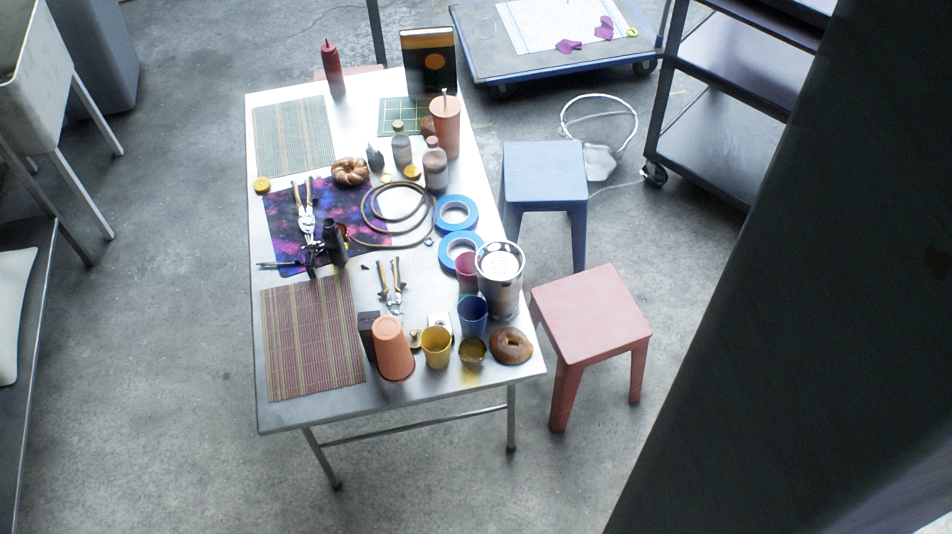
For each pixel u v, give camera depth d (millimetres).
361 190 2046
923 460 89
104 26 3009
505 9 3407
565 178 2430
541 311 2127
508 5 3425
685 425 171
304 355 1739
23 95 2276
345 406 1661
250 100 2294
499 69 3154
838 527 117
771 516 132
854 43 84
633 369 2208
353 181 2037
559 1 3433
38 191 2458
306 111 2252
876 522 126
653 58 3215
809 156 99
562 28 3308
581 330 2083
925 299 81
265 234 1967
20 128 2363
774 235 113
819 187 98
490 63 3180
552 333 2082
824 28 1986
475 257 1648
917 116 76
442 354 1642
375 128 2196
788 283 112
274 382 1699
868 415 96
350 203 2019
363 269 1888
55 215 2561
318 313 1809
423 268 1883
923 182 78
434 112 1966
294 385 1696
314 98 2283
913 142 78
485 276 1617
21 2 2541
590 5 3408
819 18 1977
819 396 108
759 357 126
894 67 78
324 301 1829
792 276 110
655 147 2802
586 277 2191
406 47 2125
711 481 161
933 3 70
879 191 86
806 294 107
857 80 85
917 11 73
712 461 158
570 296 2153
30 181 2411
